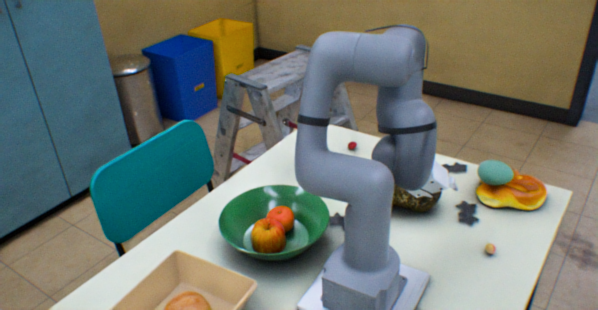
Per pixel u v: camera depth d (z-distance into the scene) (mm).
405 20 3324
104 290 1027
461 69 3249
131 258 1104
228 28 3664
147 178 1332
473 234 1111
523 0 2853
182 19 3441
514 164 2692
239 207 1156
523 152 2788
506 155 2771
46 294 2067
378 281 890
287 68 1984
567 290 1940
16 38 2115
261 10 3998
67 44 2306
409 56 784
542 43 2896
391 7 3340
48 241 2354
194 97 3259
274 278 1030
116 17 3021
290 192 1182
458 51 3207
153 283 978
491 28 3025
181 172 1425
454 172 1319
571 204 2381
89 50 2404
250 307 969
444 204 1207
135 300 943
